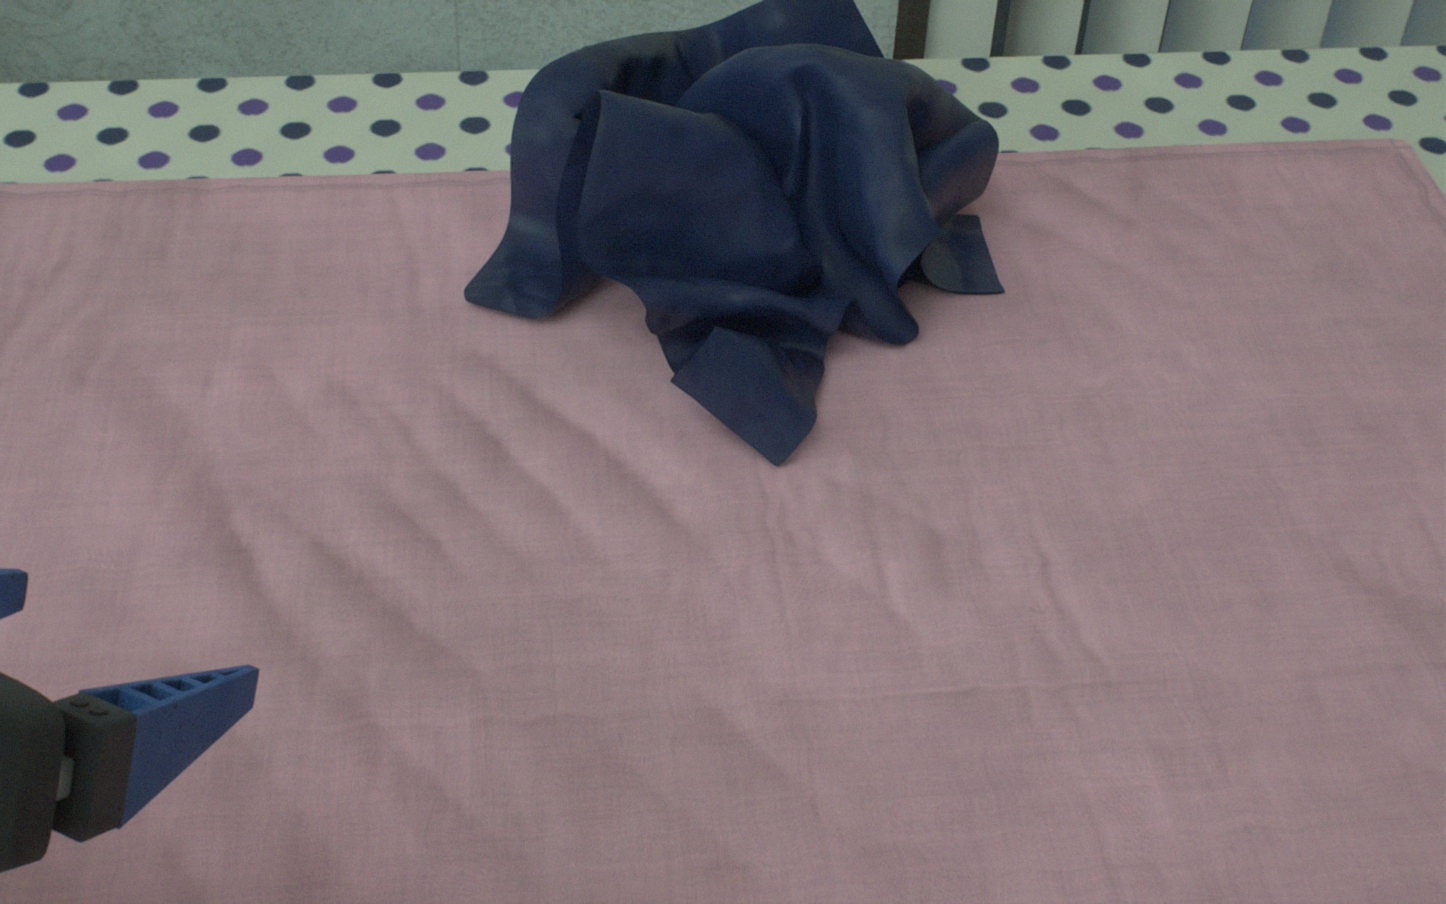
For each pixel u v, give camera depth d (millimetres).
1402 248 906
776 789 663
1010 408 812
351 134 943
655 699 690
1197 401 820
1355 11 1842
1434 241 911
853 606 727
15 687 457
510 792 658
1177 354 842
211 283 853
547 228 878
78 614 709
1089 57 1021
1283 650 719
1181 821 660
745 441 774
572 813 653
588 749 673
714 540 749
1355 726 693
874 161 811
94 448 774
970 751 678
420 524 750
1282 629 726
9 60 1758
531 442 786
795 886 634
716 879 636
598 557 740
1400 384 833
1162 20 1780
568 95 852
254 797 653
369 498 759
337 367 815
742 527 754
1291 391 827
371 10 1766
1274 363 840
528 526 751
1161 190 933
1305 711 697
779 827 651
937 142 873
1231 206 925
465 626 712
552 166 857
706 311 790
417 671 696
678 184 801
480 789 659
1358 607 736
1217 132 973
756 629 716
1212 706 698
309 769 662
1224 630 725
